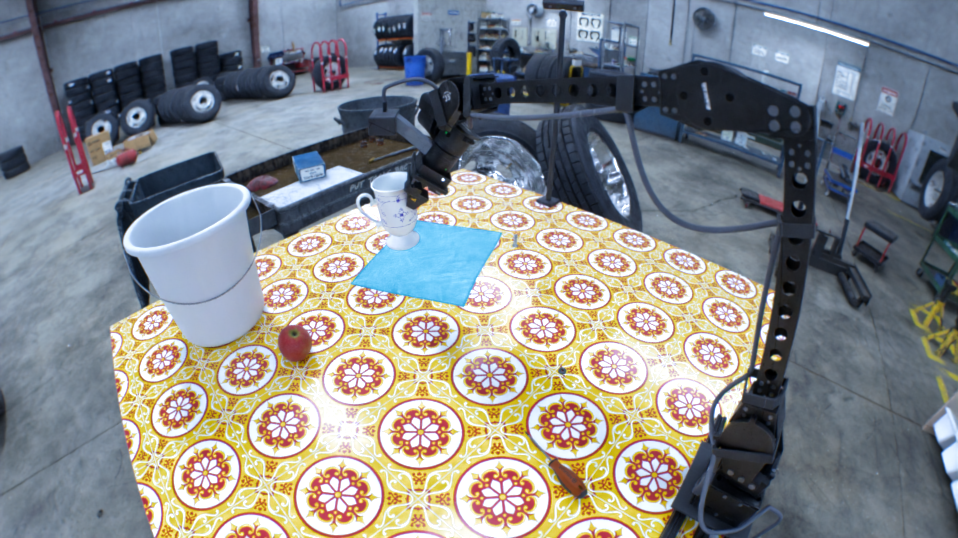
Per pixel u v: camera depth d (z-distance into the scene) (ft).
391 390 2.147
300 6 47.291
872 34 14.653
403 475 1.694
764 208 11.536
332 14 52.084
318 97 28.298
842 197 14.115
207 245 1.928
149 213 2.117
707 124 0.976
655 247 3.567
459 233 3.682
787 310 1.085
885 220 12.200
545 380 2.236
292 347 2.156
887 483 3.079
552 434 1.915
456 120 1.935
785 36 19.764
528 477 1.701
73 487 2.914
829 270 7.822
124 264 7.744
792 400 4.790
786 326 1.023
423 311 2.746
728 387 1.341
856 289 7.365
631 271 3.211
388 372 2.261
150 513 1.233
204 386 2.007
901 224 12.068
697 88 0.954
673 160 15.216
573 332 2.585
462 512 1.541
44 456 3.087
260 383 2.095
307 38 51.005
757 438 1.121
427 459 1.780
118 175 14.938
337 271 3.131
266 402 1.982
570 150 6.605
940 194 9.334
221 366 2.167
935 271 7.248
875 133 17.249
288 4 45.656
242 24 41.882
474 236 3.640
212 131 20.939
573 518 1.502
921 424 3.680
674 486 1.585
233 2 39.104
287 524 1.389
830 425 4.219
